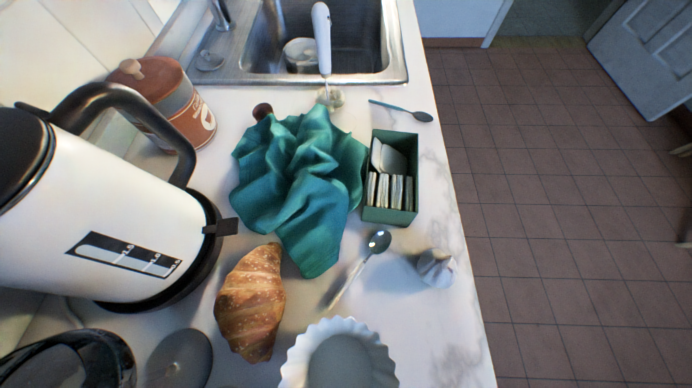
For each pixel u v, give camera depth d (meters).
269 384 0.273
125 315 0.309
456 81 1.842
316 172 0.365
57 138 0.184
